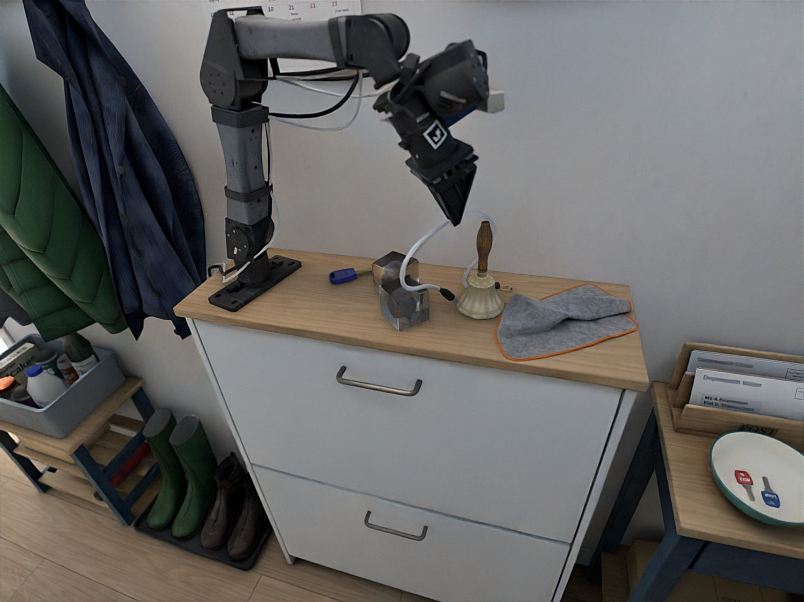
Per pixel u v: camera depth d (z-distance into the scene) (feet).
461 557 3.434
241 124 2.160
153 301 3.193
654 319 2.737
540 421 2.371
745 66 1.919
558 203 2.525
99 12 2.692
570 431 2.347
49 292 3.654
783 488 2.221
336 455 3.142
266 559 4.634
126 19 2.668
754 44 1.866
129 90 2.796
